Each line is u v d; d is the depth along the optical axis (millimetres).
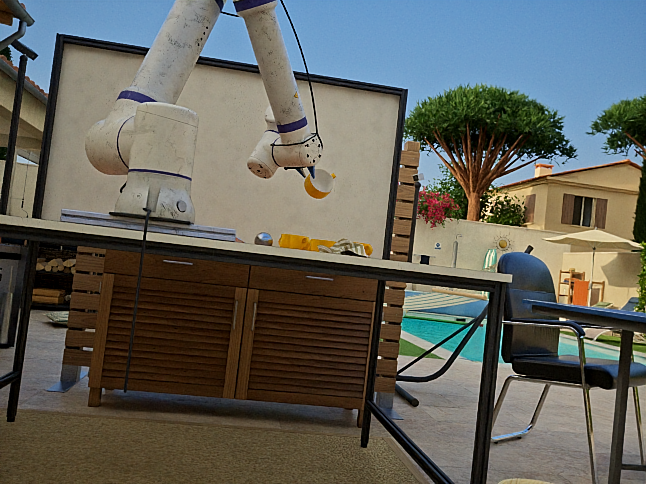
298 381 3094
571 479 2692
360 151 2901
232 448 2584
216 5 1822
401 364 5600
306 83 2868
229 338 3055
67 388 3265
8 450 2259
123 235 1470
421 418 3536
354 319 3142
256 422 3040
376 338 2846
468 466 2710
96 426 2674
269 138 2076
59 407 2906
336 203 2876
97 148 1644
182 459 2377
